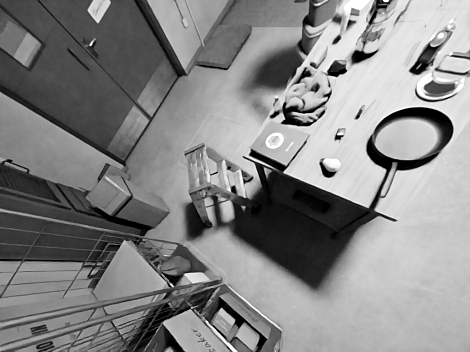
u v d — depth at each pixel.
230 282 1.779
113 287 1.204
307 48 1.453
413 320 1.212
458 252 1.201
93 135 2.431
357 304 1.349
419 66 0.742
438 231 1.263
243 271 1.752
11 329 0.829
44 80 1.862
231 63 2.482
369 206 0.710
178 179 2.381
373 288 1.333
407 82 0.756
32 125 1.848
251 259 1.747
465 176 1.272
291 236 1.648
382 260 1.349
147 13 2.163
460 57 0.607
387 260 1.338
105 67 2.166
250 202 1.629
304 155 0.862
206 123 2.411
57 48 1.818
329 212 1.346
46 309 1.004
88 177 2.501
